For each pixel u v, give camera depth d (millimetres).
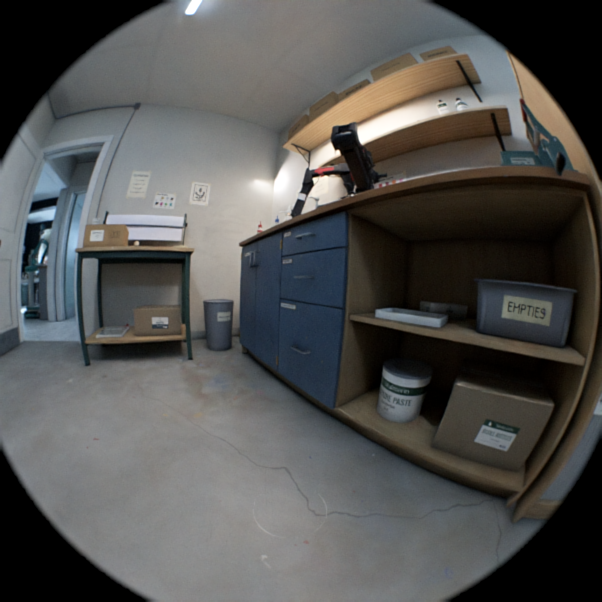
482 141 484
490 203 337
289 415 833
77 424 376
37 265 1320
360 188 703
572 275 172
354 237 694
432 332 469
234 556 181
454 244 747
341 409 737
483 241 621
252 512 333
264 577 131
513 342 295
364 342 797
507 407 285
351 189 1103
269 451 596
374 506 345
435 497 311
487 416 330
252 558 185
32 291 1331
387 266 848
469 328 482
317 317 815
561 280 256
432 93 580
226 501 355
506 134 338
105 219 1111
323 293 783
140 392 797
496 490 201
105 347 1237
